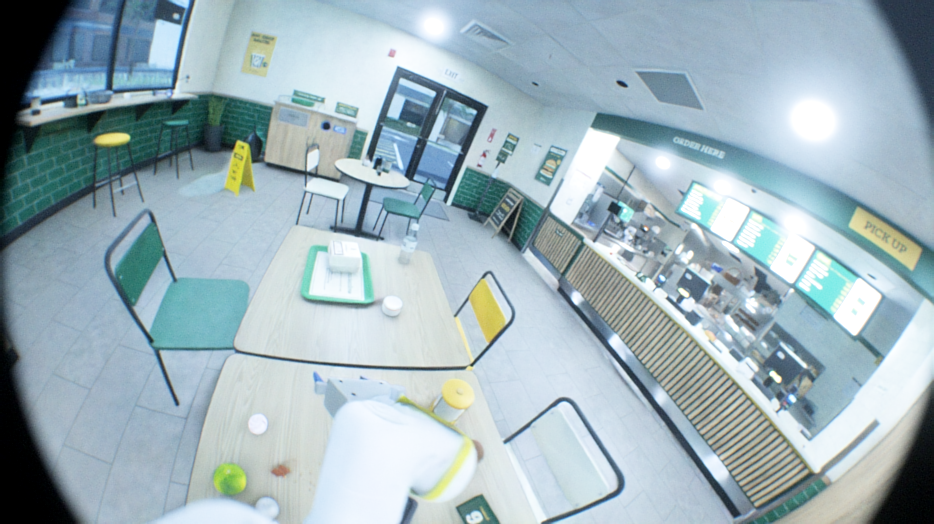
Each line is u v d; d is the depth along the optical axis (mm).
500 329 1113
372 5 2365
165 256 641
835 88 392
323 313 738
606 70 2021
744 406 1290
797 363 1125
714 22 717
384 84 3540
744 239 2597
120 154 1153
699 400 1660
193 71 1848
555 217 3957
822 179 927
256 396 424
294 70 2892
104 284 660
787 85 665
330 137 3251
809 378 1724
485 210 5533
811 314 1927
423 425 196
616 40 1457
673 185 4646
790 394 1011
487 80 4012
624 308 2641
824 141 689
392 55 3279
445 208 4891
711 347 1732
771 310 2354
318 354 610
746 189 2231
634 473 1321
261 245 1798
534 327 2589
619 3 1042
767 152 1329
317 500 129
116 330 593
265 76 2745
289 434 401
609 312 2805
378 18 2820
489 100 4237
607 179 5283
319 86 3188
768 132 1128
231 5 1840
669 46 1155
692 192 3418
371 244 1225
